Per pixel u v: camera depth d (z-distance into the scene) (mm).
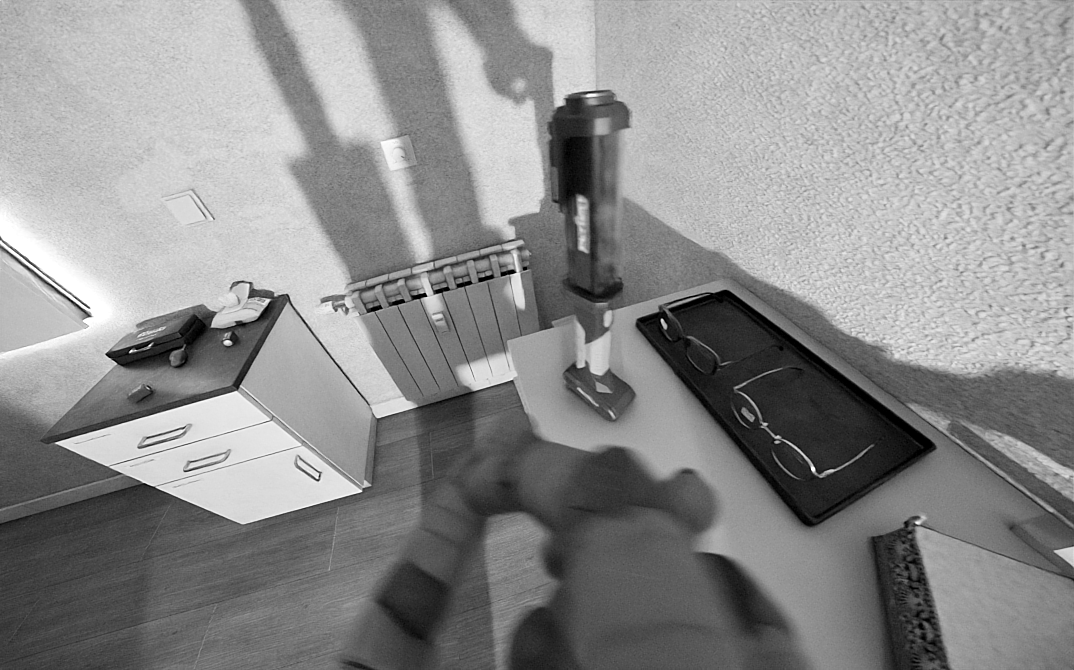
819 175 381
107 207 701
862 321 377
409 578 67
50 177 630
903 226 309
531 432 80
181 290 881
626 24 652
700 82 519
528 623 74
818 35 329
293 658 818
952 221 270
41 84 541
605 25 726
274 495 995
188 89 623
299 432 878
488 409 1450
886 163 308
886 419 333
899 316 335
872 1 275
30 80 532
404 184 898
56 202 661
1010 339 250
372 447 1332
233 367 725
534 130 903
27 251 697
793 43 358
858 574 240
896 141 294
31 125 570
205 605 933
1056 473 237
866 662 201
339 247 955
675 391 415
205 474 840
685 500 75
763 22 383
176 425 703
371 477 1239
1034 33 194
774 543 269
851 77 313
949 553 204
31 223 667
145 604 943
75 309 781
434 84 763
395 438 1382
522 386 457
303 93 695
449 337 1182
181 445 751
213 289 910
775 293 502
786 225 449
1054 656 157
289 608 915
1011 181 227
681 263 739
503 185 984
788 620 52
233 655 829
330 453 999
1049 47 190
